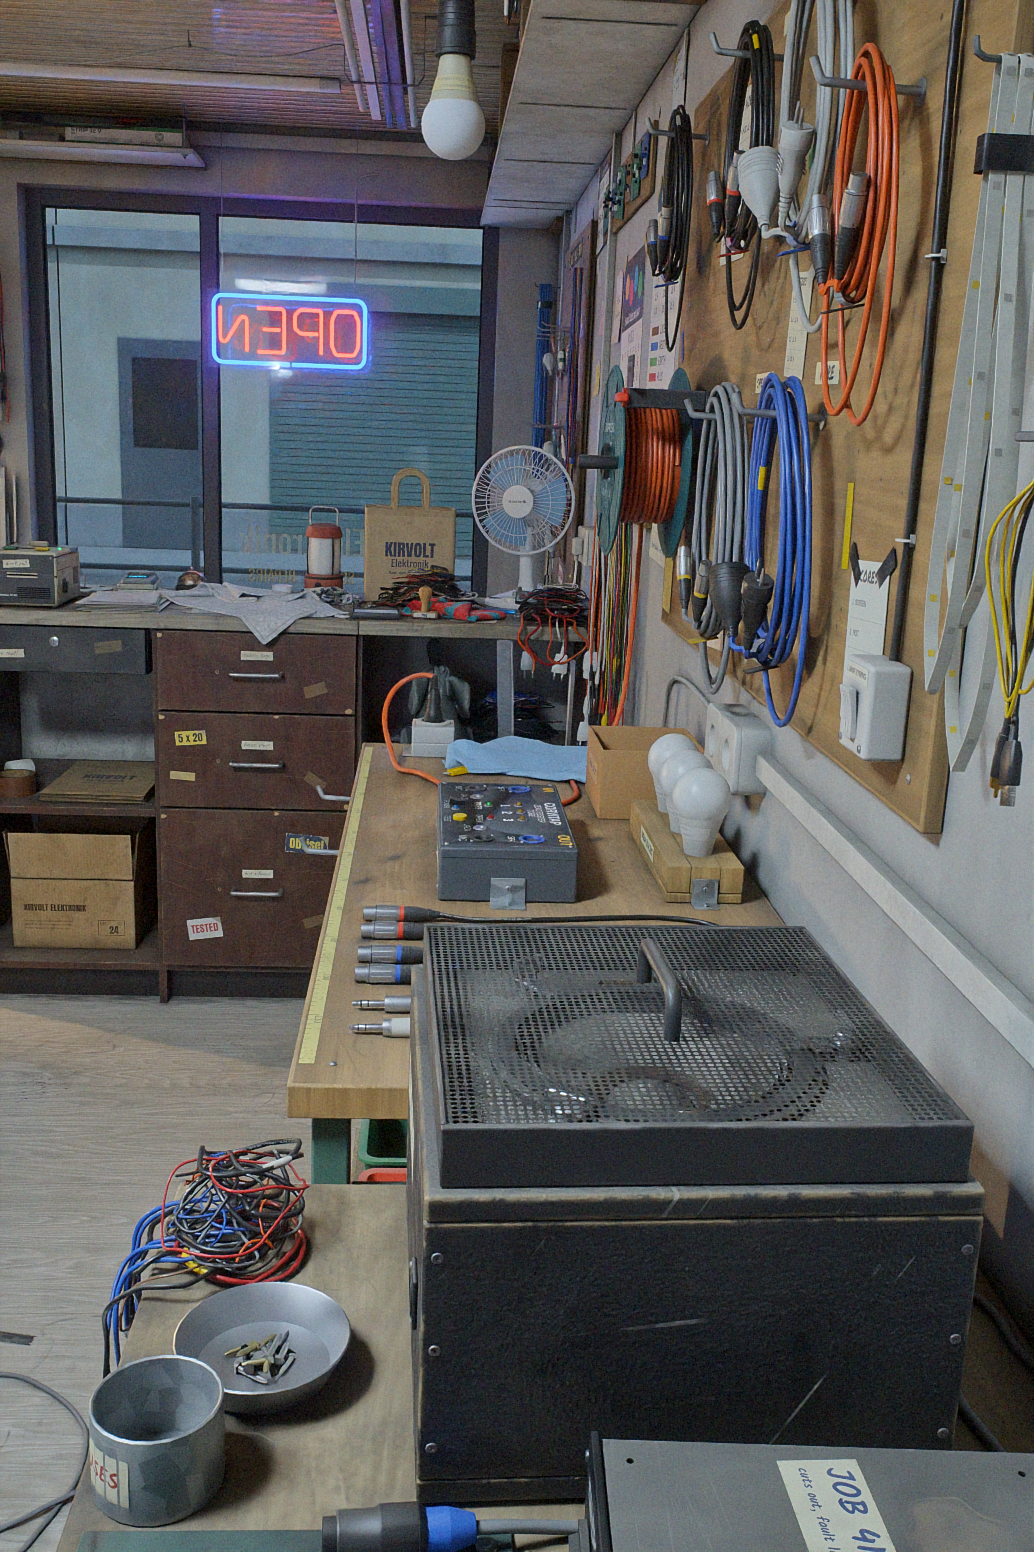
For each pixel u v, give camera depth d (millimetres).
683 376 1955
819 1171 727
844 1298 737
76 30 3493
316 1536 722
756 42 1507
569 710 2625
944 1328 748
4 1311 2161
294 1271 954
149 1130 2731
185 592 3375
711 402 1649
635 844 1823
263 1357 839
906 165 1167
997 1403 849
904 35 1180
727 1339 737
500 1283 717
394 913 1488
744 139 1779
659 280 2538
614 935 1004
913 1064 804
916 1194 726
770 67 1496
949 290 1062
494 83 3847
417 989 964
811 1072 841
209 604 3249
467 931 985
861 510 1265
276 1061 3050
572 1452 746
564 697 3696
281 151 4532
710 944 978
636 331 2810
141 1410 785
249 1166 1021
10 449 4711
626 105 2866
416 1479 745
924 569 1100
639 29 2334
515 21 3262
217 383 4796
